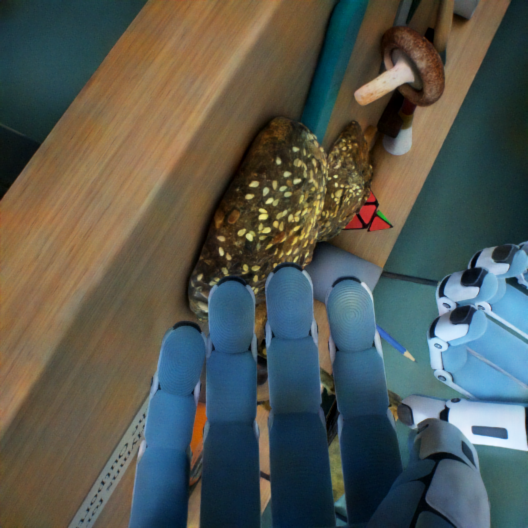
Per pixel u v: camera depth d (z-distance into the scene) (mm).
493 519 874
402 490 145
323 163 346
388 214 984
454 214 1023
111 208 227
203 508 188
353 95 574
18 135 281
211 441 203
